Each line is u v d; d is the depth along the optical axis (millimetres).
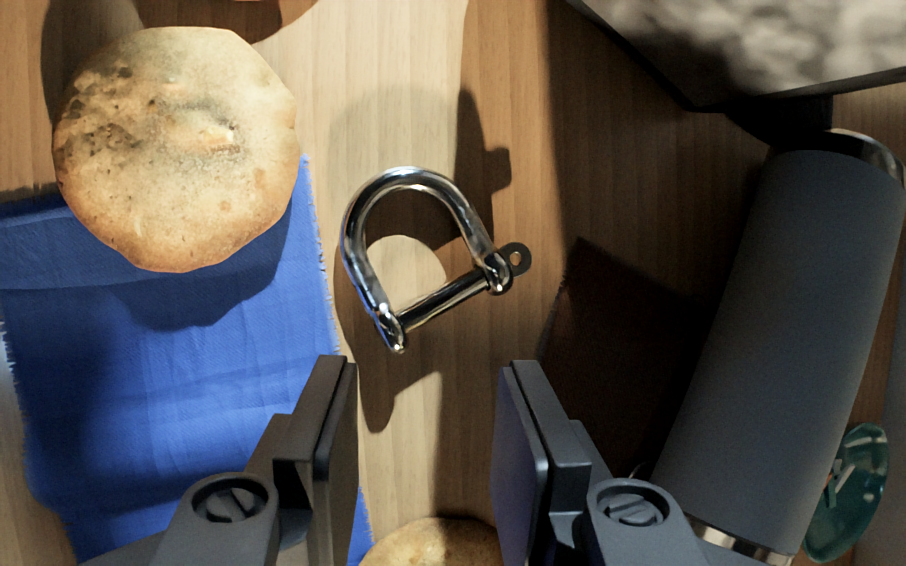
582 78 242
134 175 166
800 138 243
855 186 219
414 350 226
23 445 166
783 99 200
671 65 217
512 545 82
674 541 56
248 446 196
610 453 269
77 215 165
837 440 208
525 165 235
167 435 184
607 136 249
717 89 215
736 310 239
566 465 68
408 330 209
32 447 166
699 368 250
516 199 236
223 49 174
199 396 193
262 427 198
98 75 160
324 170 205
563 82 238
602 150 249
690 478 219
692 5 178
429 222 222
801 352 210
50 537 177
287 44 194
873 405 375
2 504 170
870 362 364
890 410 385
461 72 221
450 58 218
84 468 171
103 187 163
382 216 215
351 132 207
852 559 405
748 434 209
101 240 169
